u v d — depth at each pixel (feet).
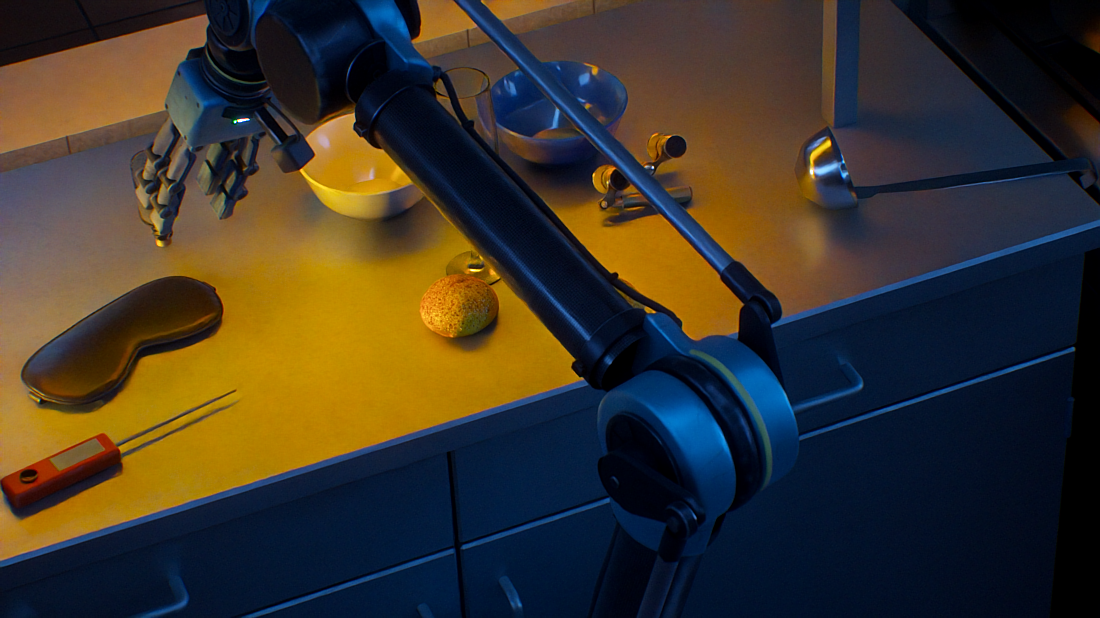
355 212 8.561
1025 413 9.023
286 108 6.888
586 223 8.640
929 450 8.934
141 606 7.921
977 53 10.048
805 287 8.325
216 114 7.240
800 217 8.613
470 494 8.201
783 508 8.806
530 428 8.146
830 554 9.030
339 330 8.263
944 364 8.726
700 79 9.268
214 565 7.945
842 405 8.641
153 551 7.819
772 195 8.714
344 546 8.113
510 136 8.720
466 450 8.091
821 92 9.171
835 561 9.061
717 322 8.209
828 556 9.032
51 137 9.158
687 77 9.281
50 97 9.354
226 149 7.633
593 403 8.076
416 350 8.169
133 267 8.566
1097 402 9.793
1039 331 8.820
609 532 8.541
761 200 8.695
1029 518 9.346
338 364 8.133
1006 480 9.180
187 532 7.719
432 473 8.088
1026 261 8.485
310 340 8.231
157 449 7.861
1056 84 9.861
